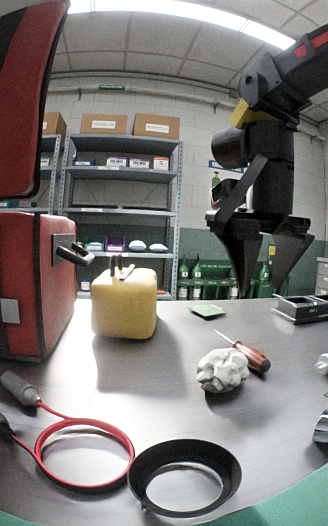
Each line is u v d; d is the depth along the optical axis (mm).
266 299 664
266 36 1208
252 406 208
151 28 1367
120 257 468
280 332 412
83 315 468
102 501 90
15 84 159
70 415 182
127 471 116
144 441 161
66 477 106
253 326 449
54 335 311
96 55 1740
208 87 2282
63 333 370
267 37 1218
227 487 98
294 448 135
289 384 240
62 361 281
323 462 105
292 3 658
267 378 261
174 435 171
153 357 320
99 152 2169
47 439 143
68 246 401
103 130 1803
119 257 445
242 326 450
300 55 146
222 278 2498
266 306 591
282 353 326
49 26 134
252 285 2444
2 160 192
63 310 372
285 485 95
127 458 139
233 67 1885
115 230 2288
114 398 220
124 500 95
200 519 77
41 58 154
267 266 2620
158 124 1881
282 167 223
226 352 254
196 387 250
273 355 322
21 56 144
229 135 268
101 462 131
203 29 1339
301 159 2602
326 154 2604
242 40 1404
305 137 2587
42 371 248
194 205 2406
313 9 602
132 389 240
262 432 166
